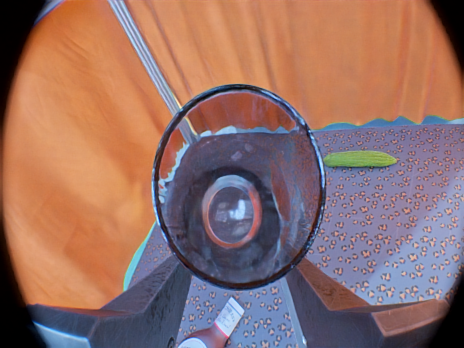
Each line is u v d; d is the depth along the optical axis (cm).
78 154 51.9
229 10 54.9
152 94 76.7
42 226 43.3
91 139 54.3
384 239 44.1
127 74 65.4
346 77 57.1
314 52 54.5
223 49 62.9
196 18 58.2
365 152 54.1
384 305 5.9
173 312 8.9
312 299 7.7
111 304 6.7
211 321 48.4
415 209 44.6
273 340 41.6
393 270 40.1
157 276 8.4
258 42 58.9
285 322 42.8
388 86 54.7
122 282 63.4
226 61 65.1
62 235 47.8
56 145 47.5
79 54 52.3
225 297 50.5
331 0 45.8
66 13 47.5
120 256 64.5
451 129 50.9
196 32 61.4
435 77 48.5
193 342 41.6
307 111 67.8
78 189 53.0
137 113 69.6
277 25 53.6
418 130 55.3
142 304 6.8
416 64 48.1
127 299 7.0
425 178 47.4
